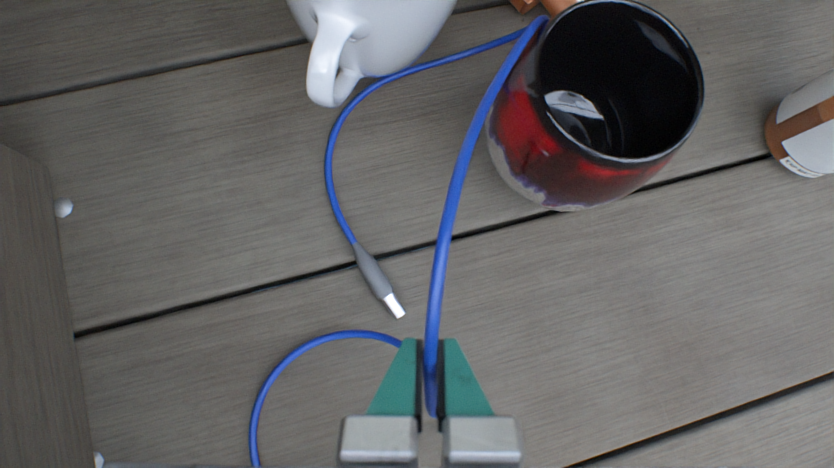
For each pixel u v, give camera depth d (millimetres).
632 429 272
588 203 240
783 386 285
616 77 272
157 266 264
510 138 231
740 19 329
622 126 282
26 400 206
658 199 299
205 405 254
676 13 325
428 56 302
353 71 268
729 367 283
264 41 294
